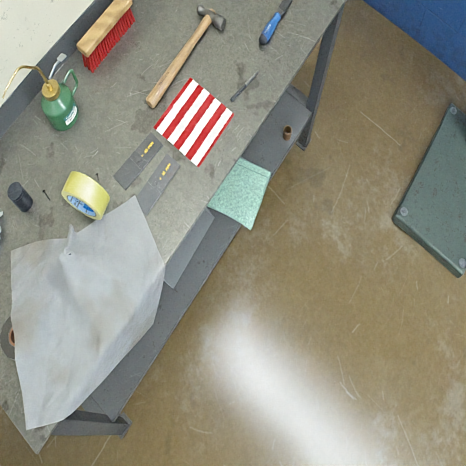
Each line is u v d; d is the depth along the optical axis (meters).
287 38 1.255
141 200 1.088
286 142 1.851
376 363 1.809
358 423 1.735
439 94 2.233
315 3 1.297
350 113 2.192
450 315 1.870
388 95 2.227
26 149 1.140
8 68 1.068
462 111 2.202
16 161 1.129
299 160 2.108
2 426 1.721
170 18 1.277
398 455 1.695
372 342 1.836
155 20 1.275
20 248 1.052
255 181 1.781
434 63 2.297
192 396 1.767
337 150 2.125
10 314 1.003
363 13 2.399
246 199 1.756
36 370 0.954
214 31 1.262
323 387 1.779
